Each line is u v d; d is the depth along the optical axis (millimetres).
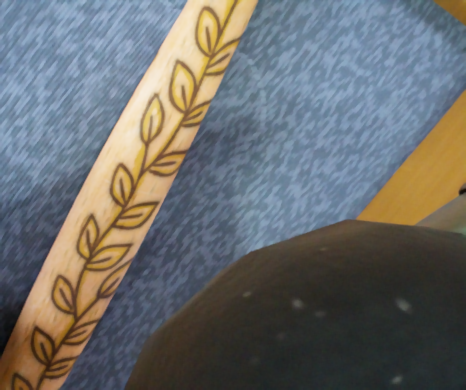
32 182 279
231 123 296
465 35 317
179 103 271
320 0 286
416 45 309
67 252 280
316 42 293
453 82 323
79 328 292
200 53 266
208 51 267
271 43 287
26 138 271
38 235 288
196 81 270
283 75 294
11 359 292
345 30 295
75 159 281
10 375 293
